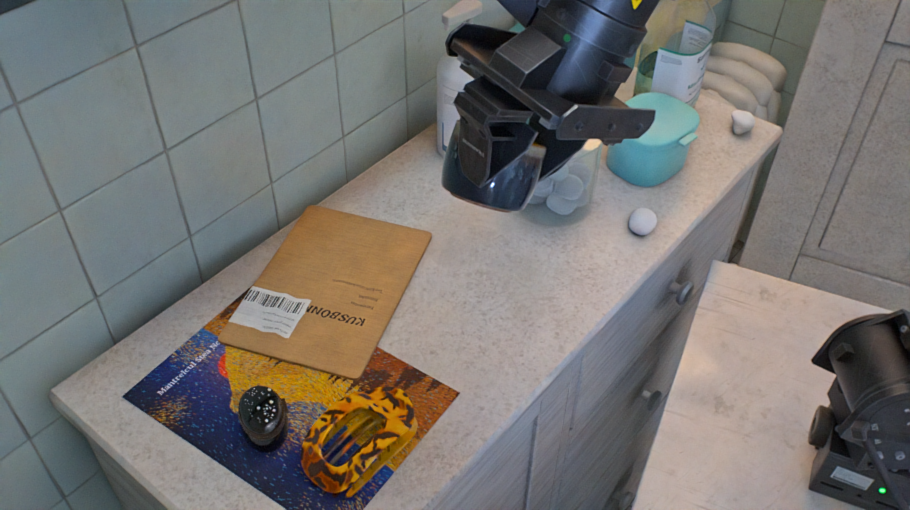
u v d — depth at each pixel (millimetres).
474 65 474
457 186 523
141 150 783
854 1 1432
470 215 973
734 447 868
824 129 1601
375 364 820
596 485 1259
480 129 468
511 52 464
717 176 1029
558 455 1019
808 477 845
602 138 496
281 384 802
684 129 982
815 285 1838
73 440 884
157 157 802
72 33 677
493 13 1135
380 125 1052
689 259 1077
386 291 882
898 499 706
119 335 868
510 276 906
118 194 785
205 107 819
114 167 768
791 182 1702
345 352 824
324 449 753
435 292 888
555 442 979
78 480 918
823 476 814
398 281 892
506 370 818
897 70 1478
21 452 836
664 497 827
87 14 680
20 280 745
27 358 789
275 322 850
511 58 462
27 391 807
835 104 1561
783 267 1843
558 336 849
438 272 909
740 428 885
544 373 816
